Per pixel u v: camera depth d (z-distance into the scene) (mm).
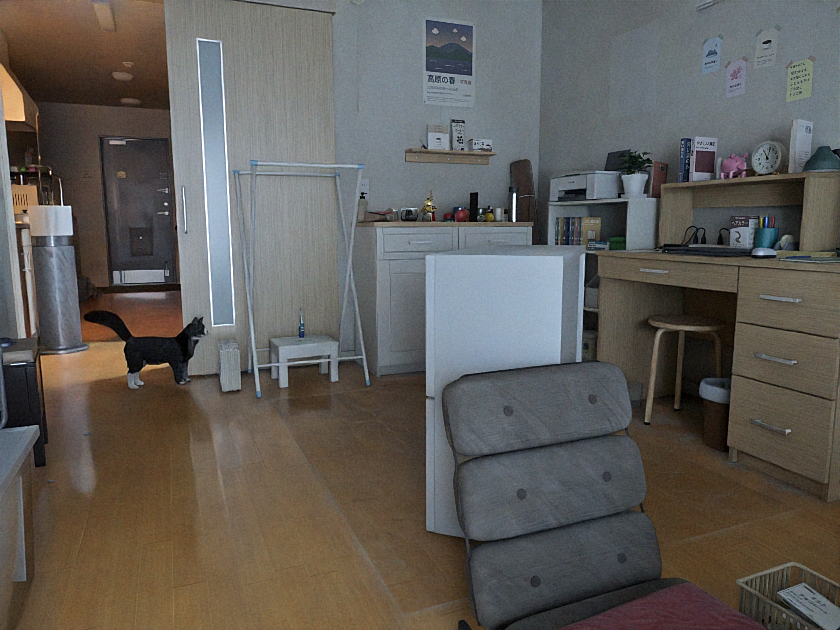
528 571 1227
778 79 2482
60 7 4387
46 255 3895
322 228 3542
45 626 1281
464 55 3791
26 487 1381
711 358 2873
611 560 1300
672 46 2981
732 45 2671
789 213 2472
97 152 8068
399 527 1695
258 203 3384
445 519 1646
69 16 4577
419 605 1348
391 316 3327
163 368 3574
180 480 2010
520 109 3996
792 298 1849
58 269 3940
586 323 3422
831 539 1624
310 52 3387
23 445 1326
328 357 3269
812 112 2361
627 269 2555
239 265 3388
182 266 3274
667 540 1621
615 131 3390
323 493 1910
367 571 1480
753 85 2588
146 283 8645
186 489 1942
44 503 1847
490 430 1265
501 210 3595
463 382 1281
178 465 2135
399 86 3659
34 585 1428
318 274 3568
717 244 2655
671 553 1557
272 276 3466
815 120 2352
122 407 2814
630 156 2949
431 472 1639
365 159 3636
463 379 1291
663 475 2038
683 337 2659
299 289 3536
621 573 1303
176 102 3159
